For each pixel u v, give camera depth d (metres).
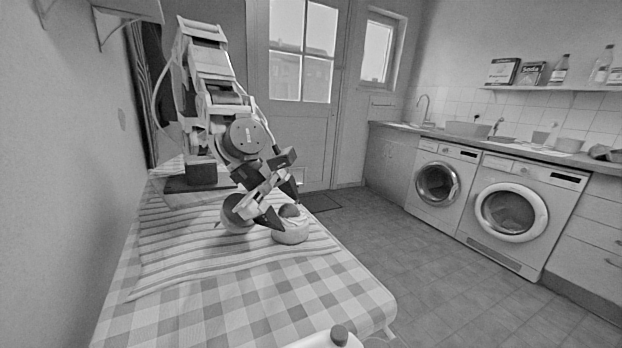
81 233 0.525
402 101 3.148
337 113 2.740
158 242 0.426
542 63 1.844
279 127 2.472
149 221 0.488
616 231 1.317
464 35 2.434
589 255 1.418
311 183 2.905
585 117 1.755
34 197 0.385
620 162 1.364
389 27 2.824
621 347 1.262
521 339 1.261
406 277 1.641
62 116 0.503
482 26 2.284
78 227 0.515
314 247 0.448
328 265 0.406
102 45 0.804
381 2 2.521
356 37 2.522
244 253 0.416
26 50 0.409
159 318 0.291
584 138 1.770
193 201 0.559
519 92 2.082
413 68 3.004
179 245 0.424
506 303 1.489
